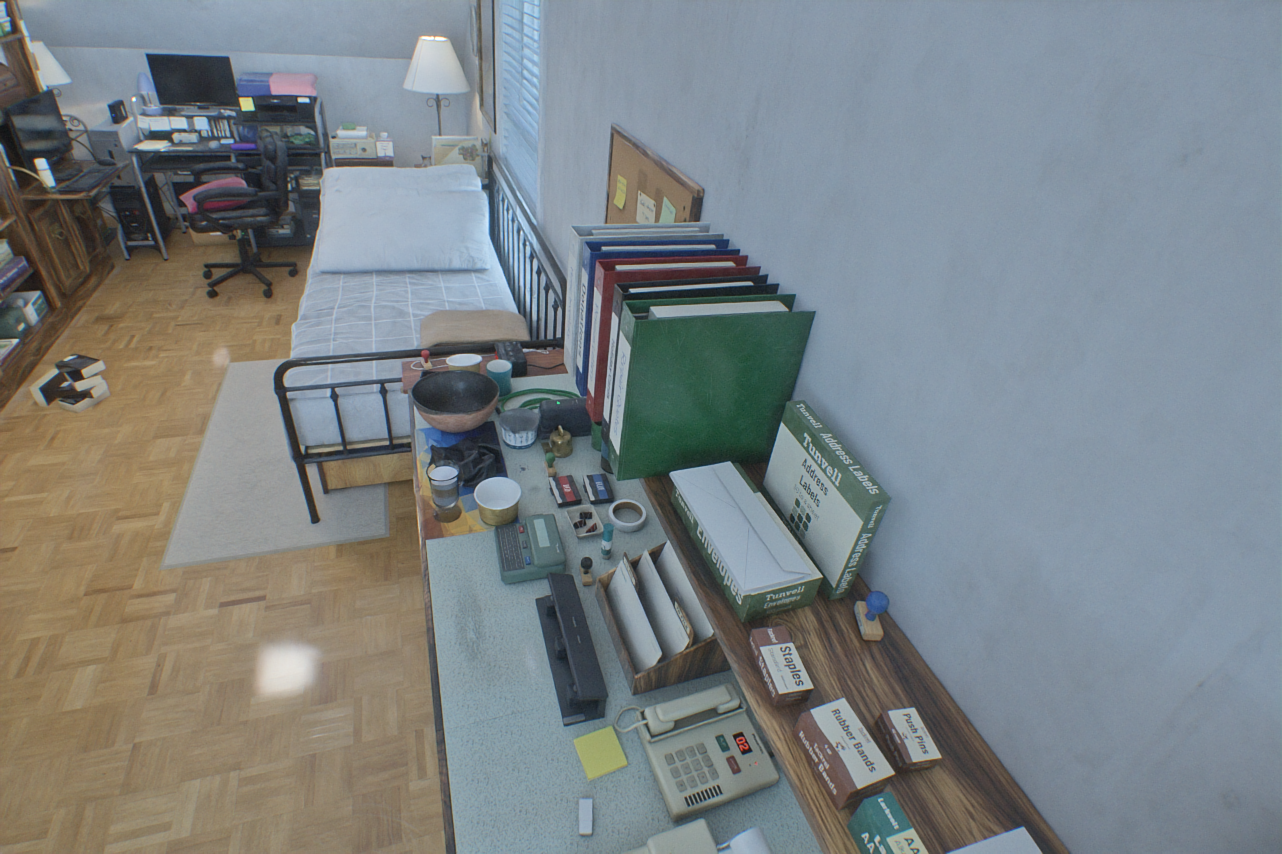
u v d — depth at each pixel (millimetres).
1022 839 644
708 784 1088
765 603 829
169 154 4562
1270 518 455
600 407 1163
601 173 1923
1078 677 615
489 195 3960
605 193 1906
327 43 4695
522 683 1250
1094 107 544
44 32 4150
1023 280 629
